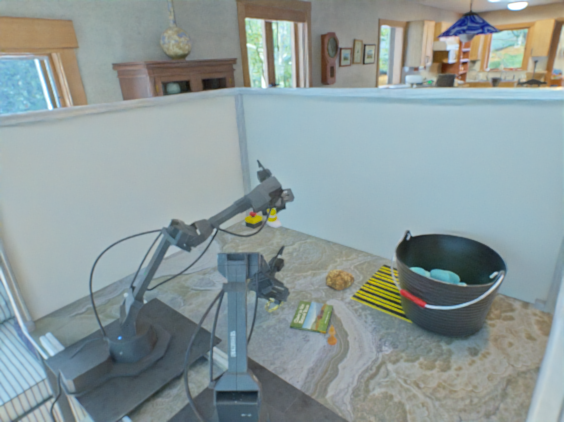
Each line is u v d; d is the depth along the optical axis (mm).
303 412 891
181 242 1019
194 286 1485
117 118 1419
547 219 1172
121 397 960
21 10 2039
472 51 8712
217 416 803
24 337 1682
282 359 1099
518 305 1277
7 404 1472
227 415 778
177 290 1465
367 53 5298
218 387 775
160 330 1181
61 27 2145
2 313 1866
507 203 1231
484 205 1279
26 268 1281
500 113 1160
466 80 9112
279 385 968
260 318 1279
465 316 1089
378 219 1575
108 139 1409
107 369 1025
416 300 1116
